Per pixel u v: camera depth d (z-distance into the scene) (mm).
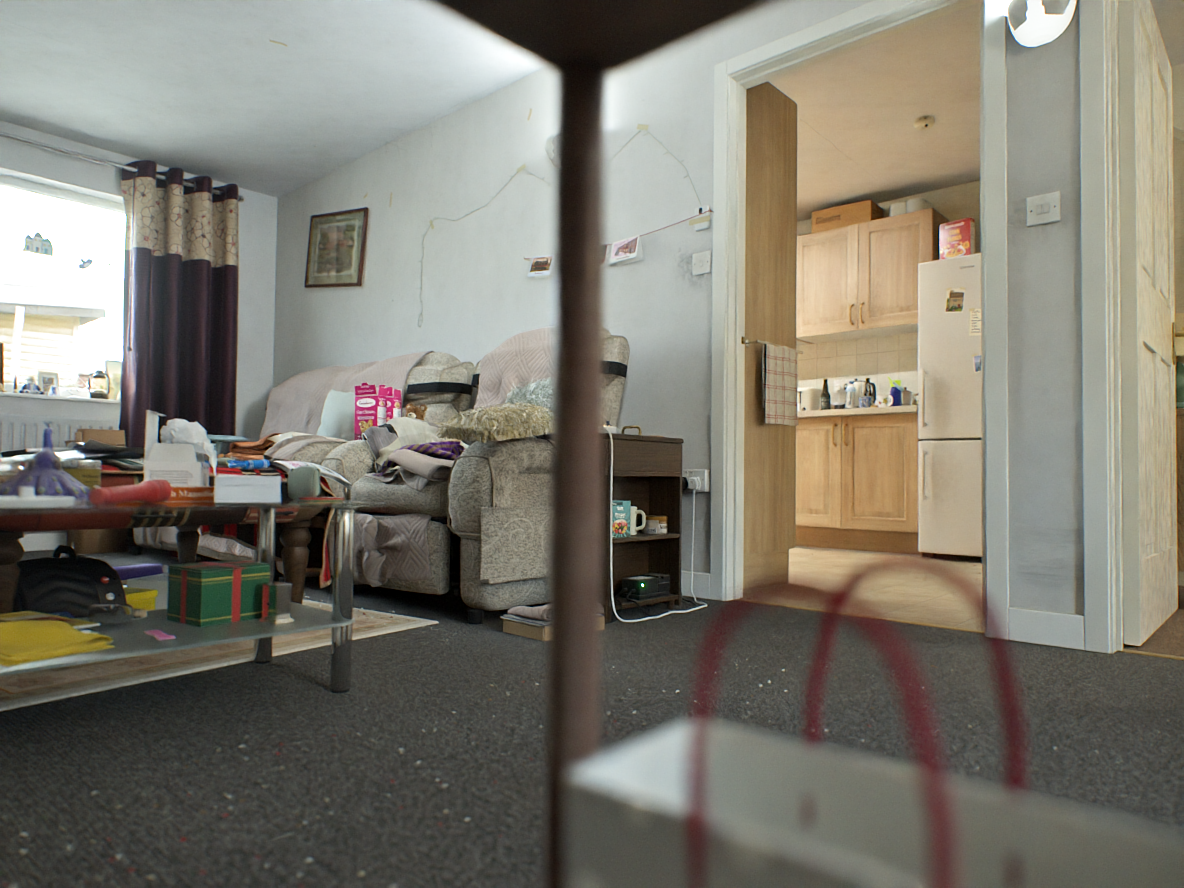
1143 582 2230
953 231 4714
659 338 3189
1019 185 2305
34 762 1230
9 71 3808
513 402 2963
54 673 1742
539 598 2543
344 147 4647
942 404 4529
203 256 4973
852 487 4938
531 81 3761
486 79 3827
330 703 1565
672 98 3183
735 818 326
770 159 3385
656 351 3197
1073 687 1759
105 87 3955
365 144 4601
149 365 4855
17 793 1112
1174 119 3619
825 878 217
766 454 3329
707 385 3024
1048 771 1247
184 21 3366
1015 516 2284
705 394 3028
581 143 429
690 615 2616
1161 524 2531
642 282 3258
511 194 3834
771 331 3373
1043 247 2257
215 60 3682
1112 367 2157
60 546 2184
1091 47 2179
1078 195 2202
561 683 422
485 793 1133
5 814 1044
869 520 4856
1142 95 2359
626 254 3248
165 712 1493
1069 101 2225
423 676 1783
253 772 1201
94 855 936
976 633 2369
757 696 1654
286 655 1971
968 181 5052
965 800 270
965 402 4444
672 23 393
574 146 429
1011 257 2313
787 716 1518
